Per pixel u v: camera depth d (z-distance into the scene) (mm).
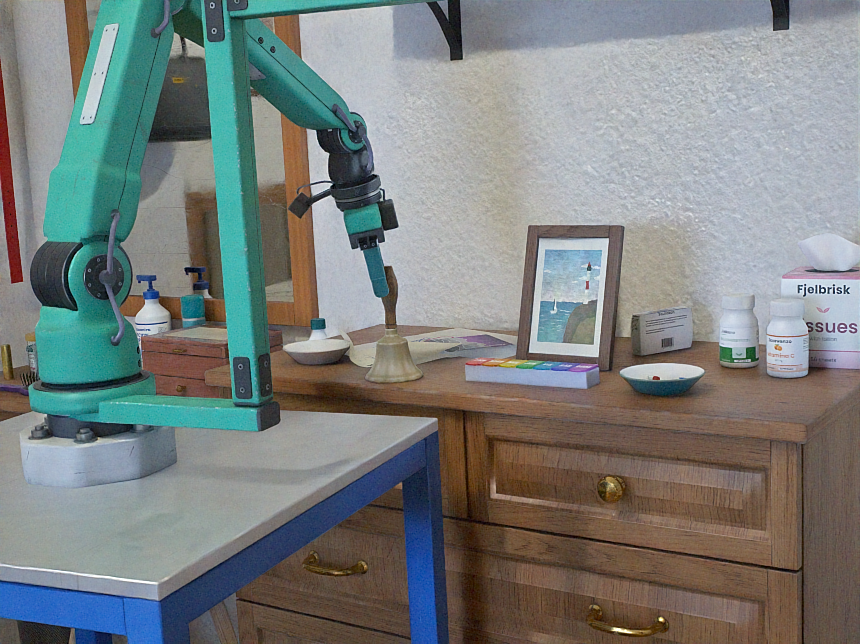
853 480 1564
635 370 1571
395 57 2131
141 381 1338
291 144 2262
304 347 1899
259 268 1218
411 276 2188
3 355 2497
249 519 1149
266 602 1866
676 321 1796
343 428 1492
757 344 1648
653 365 1583
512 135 2026
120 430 1330
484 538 1617
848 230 1745
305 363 1837
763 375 1596
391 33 2127
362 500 1337
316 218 2289
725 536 1422
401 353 1687
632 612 1510
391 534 1707
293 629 1843
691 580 1456
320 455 1369
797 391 1493
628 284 1952
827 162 1746
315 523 1240
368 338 2055
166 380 2214
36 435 1323
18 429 1579
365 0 1107
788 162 1777
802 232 1782
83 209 1295
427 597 1528
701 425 1401
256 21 1454
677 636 1480
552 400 1513
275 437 1464
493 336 2004
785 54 1754
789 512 1374
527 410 1530
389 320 1692
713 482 1423
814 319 1617
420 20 2089
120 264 1323
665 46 1853
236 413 1228
